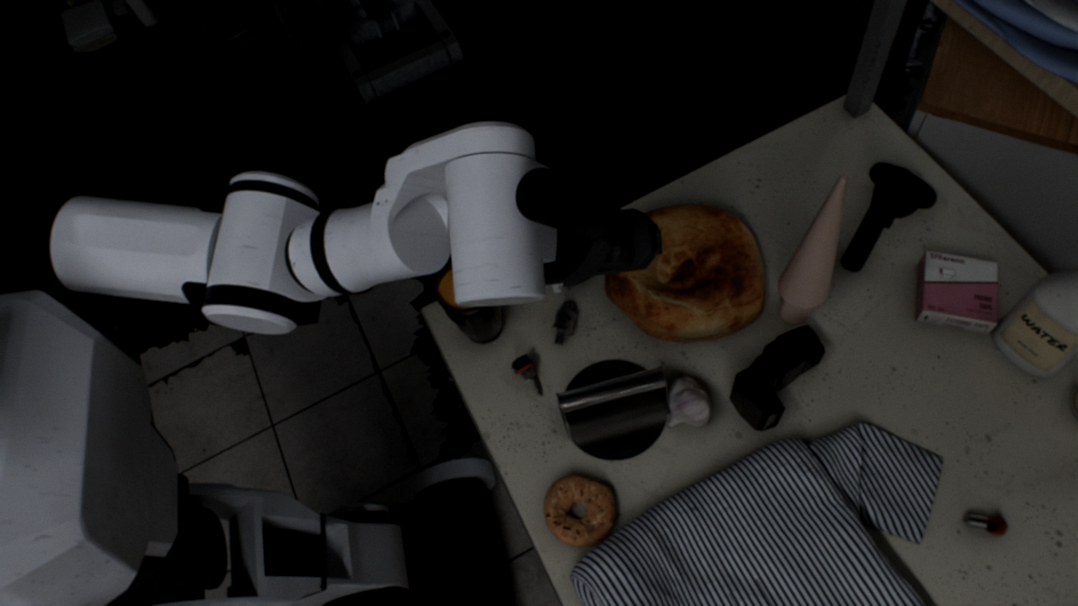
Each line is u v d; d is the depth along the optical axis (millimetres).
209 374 2052
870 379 877
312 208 626
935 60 1259
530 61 2496
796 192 1020
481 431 907
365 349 2029
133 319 2188
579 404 832
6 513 479
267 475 1884
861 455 807
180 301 642
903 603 715
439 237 551
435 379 1963
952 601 750
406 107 2463
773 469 795
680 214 978
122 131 2595
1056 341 783
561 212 440
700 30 2470
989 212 1353
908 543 784
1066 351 786
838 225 741
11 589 477
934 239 958
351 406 1950
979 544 773
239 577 936
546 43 2529
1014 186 1271
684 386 852
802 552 766
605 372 921
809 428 858
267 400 1989
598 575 741
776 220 1002
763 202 1018
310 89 2565
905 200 909
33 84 2789
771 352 843
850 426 829
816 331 916
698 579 767
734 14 2489
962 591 754
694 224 974
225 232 589
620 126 2308
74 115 2674
